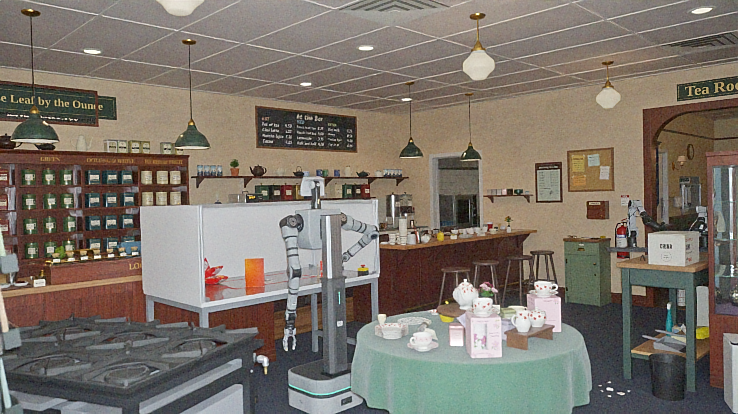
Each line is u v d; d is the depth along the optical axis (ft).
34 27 14.357
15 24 14.079
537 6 13.729
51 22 13.997
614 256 23.820
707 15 14.812
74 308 12.854
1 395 5.024
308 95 25.045
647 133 22.693
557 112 25.410
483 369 7.654
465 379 7.685
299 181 27.021
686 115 34.355
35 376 6.942
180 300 12.393
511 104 27.040
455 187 41.273
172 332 8.597
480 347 8.040
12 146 18.082
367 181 30.258
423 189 31.045
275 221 16.504
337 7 13.439
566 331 9.327
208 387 7.720
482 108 28.196
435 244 20.875
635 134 23.065
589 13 14.320
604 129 23.948
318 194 12.941
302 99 26.034
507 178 27.321
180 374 7.159
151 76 20.383
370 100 26.798
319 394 12.157
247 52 17.359
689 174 34.714
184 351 7.480
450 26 15.204
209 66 19.077
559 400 7.848
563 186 25.320
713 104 21.021
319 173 27.310
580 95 24.637
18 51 16.574
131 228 20.712
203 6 13.120
